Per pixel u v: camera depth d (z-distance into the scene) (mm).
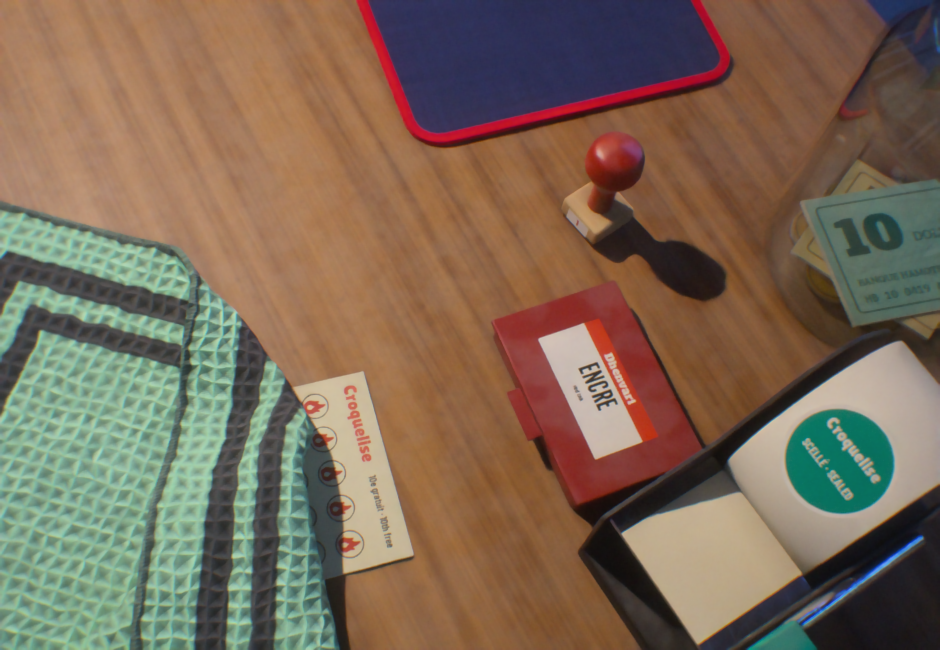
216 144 543
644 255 538
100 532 453
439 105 561
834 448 392
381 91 566
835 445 392
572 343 497
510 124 560
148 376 485
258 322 504
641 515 427
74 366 484
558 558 469
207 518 447
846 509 389
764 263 542
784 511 410
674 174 560
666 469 475
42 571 445
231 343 480
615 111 574
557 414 482
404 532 466
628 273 532
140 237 517
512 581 463
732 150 570
